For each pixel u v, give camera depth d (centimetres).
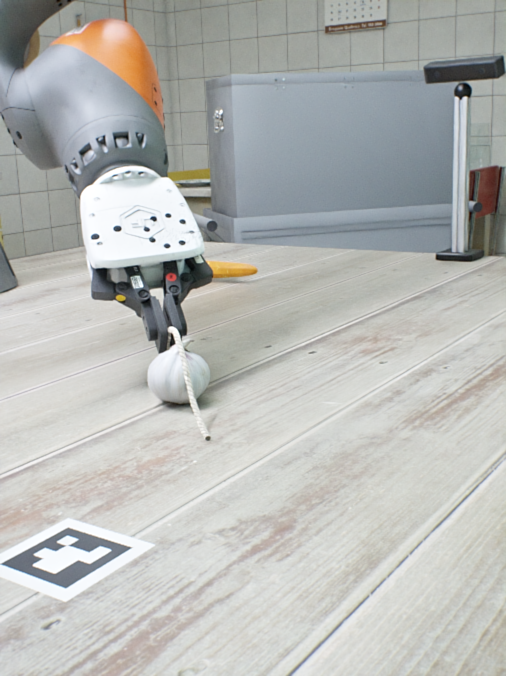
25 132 83.8
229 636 37.9
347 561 44.0
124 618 39.6
